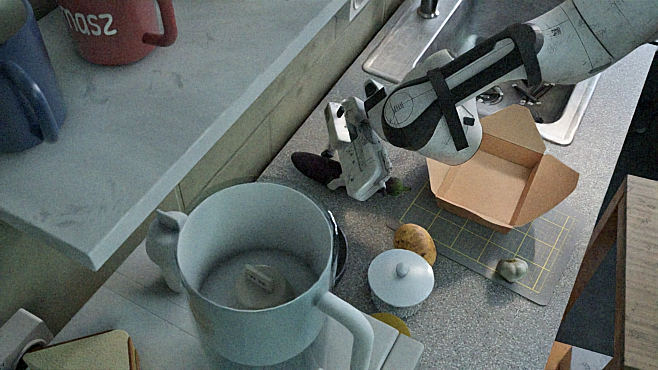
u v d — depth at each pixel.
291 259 0.610
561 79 0.882
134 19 0.526
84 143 0.495
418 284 0.971
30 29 0.438
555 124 1.304
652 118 2.628
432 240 1.059
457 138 0.951
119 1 0.506
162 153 0.491
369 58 1.419
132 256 0.760
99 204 0.458
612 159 1.249
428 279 0.981
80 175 0.475
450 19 1.550
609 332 2.003
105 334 0.647
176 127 0.509
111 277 0.741
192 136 0.503
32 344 0.738
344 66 1.407
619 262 1.202
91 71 0.549
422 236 1.041
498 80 0.875
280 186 0.543
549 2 1.613
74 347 0.637
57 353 0.632
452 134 0.941
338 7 0.646
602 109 1.339
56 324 0.826
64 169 0.478
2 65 0.427
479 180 1.201
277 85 1.138
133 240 0.913
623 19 0.818
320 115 1.305
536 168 1.185
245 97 0.543
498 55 0.866
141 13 0.529
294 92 1.218
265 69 0.557
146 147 0.494
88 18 0.511
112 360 0.629
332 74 1.361
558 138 1.278
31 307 0.767
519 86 1.634
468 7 1.665
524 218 1.088
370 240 1.111
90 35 0.525
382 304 1.002
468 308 1.031
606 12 0.823
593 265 1.478
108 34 0.524
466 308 1.031
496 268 1.079
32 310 0.771
